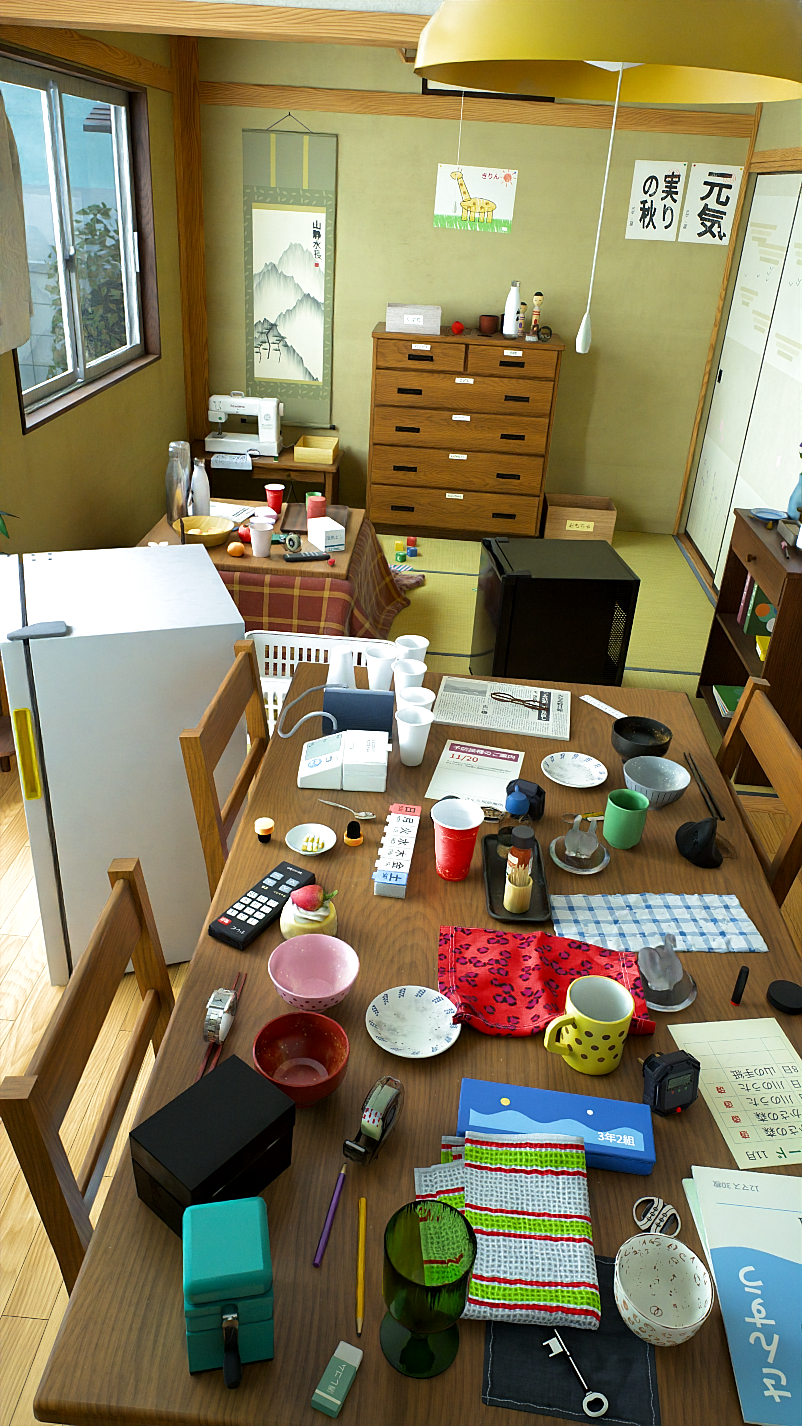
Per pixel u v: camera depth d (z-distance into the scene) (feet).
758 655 10.490
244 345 16.818
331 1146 3.535
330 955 4.219
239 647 6.227
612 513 16.690
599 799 5.664
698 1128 3.694
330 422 17.339
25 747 6.277
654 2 2.649
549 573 10.544
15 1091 3.154
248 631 11.798
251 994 4.167
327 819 5.333
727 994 4.328
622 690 6.929
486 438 15.940
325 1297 3.058
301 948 4.210
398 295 16.287
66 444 11.841
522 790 5.315
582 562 10.919
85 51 11.338
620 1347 2.972
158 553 7.371
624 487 17.548
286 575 11.583
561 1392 2.851
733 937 4.642
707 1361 2.954
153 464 15.424
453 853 4.809
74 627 6.118
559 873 5.028
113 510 13.723
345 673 6.534
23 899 8.086
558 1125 3.558
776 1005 4.248
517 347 15.246
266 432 16.598
